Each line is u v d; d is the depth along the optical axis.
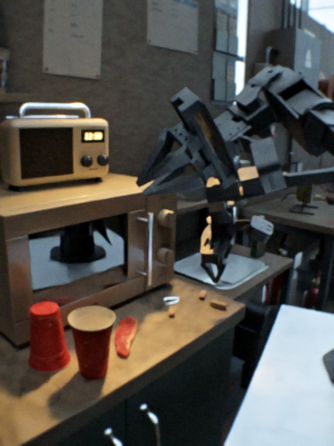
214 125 0.415
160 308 0.879
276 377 0.732
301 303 2.517
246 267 1.501
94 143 0.898
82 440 0.598
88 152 0.892
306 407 0.645
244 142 0.430
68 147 0.849
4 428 0.501
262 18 1.902
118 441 0.630
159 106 1.404
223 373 0.945
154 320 0.825
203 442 0.953
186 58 1.461
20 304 0.671
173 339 0.753
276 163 0.377
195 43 1.480
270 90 0.426
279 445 0.561
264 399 0.669
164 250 0.928
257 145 0.398
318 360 0.785
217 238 0.775
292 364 0.773
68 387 0.599
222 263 0.763
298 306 2.475
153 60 1.332
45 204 0.700
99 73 1.170
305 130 0.372
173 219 0.902
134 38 1.246
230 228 0.757
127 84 1.267
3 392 0.575
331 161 3.159
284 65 1.993
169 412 0.787
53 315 0.626
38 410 0.543
